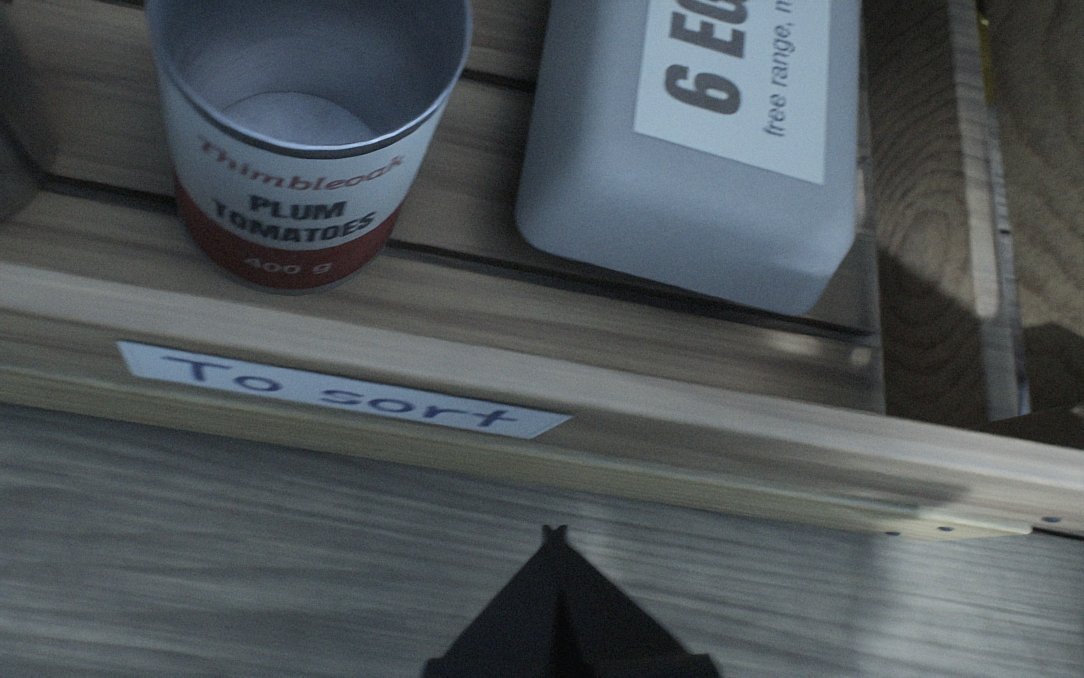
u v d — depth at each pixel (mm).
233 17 266
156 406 235
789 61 284
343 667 273
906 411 303
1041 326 255
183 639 266
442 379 174
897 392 310
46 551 266
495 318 311
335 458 292
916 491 219
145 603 267
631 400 180
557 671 184
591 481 264
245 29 276
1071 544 338
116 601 266
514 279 318
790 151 273
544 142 284
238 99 312
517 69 346
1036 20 278
